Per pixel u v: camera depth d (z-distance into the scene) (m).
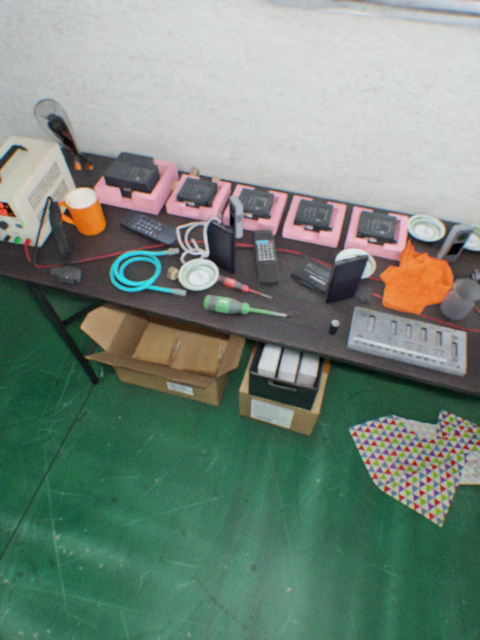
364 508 1.442
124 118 1.218
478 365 0.908
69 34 1.067
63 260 1.079
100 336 1.499
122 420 1.618
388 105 0.983
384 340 0.921
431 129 0.999
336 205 1.148
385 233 1.071
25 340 1.821
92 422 1.614
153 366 1.439
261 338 0.948
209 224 0.965
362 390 1.688
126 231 1.138
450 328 0.962
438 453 1.546
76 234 1.132
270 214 1.158
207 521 1.419
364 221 1.096
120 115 1.213
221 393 1.635
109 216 1.171
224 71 1.028
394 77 0.933
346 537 1.393
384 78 0.941
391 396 1.673
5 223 1.033
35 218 1.053
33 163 1.037
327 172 1.169
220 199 1.163
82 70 1.136
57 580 1.327
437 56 0.880
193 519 1.423
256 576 1.331
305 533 1.399
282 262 1.075
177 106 1.139
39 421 1.617
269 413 1.521
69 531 1.404
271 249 1.074
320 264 1.054
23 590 1.313
